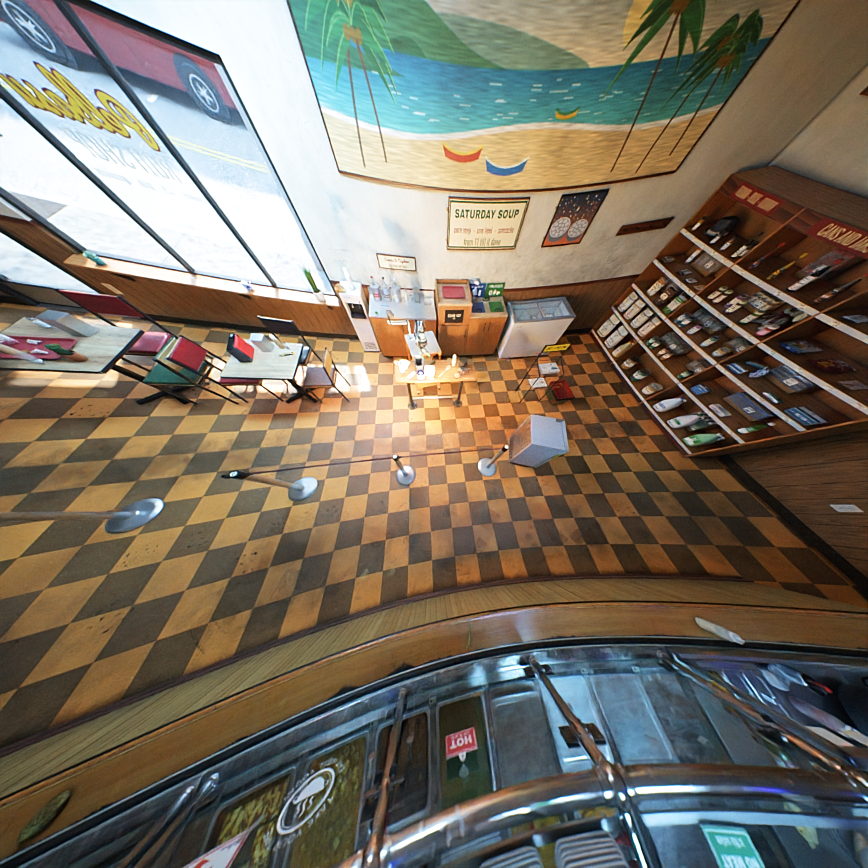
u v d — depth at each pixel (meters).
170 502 2.747
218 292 3.617
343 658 1.575
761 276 2.981
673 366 3.667
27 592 2.428
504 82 2.396
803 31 2.679
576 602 1.824
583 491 3.125
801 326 2.773
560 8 2.245
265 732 1.460
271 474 2.922
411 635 1.629
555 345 3.036
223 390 3.493
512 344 4.092
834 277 2.886
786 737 1.284
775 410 2.846
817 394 2.934
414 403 3.667
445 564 2.541
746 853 1.040
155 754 1.457
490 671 1.574
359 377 3.866
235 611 2.331
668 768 1.073
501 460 3.250
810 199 2.867
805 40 2.719
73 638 2.294
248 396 3.475
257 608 2.337
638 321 4.048
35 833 1.388
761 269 3.050
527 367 4.355
